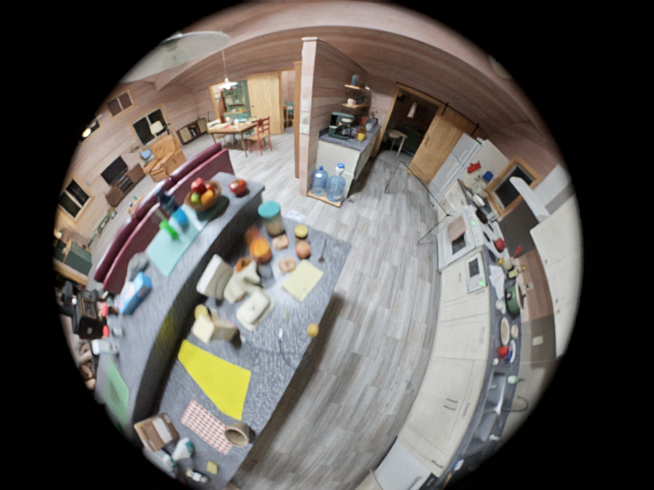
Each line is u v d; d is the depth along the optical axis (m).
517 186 0.632
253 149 3.046
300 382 1.155
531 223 0.612
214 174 1.563
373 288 1.678
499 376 0.456
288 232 0.841
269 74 1.909
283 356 0.548
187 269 0.484
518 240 0.819
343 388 1.148
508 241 0.990
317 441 0.815
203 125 3.634
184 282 0.464
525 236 0.707
